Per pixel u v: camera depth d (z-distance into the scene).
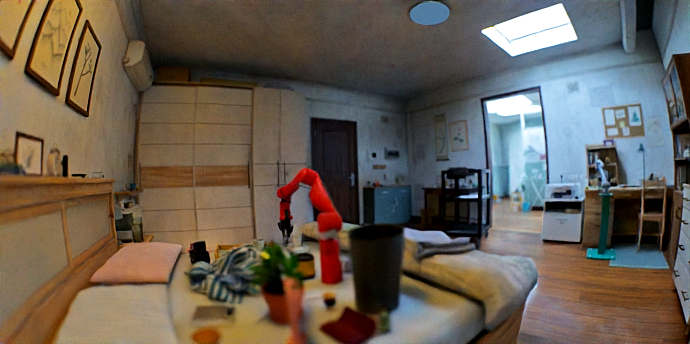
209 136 3.070
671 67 0.842
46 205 0.478
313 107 4.602
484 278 0.807
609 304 1.070
